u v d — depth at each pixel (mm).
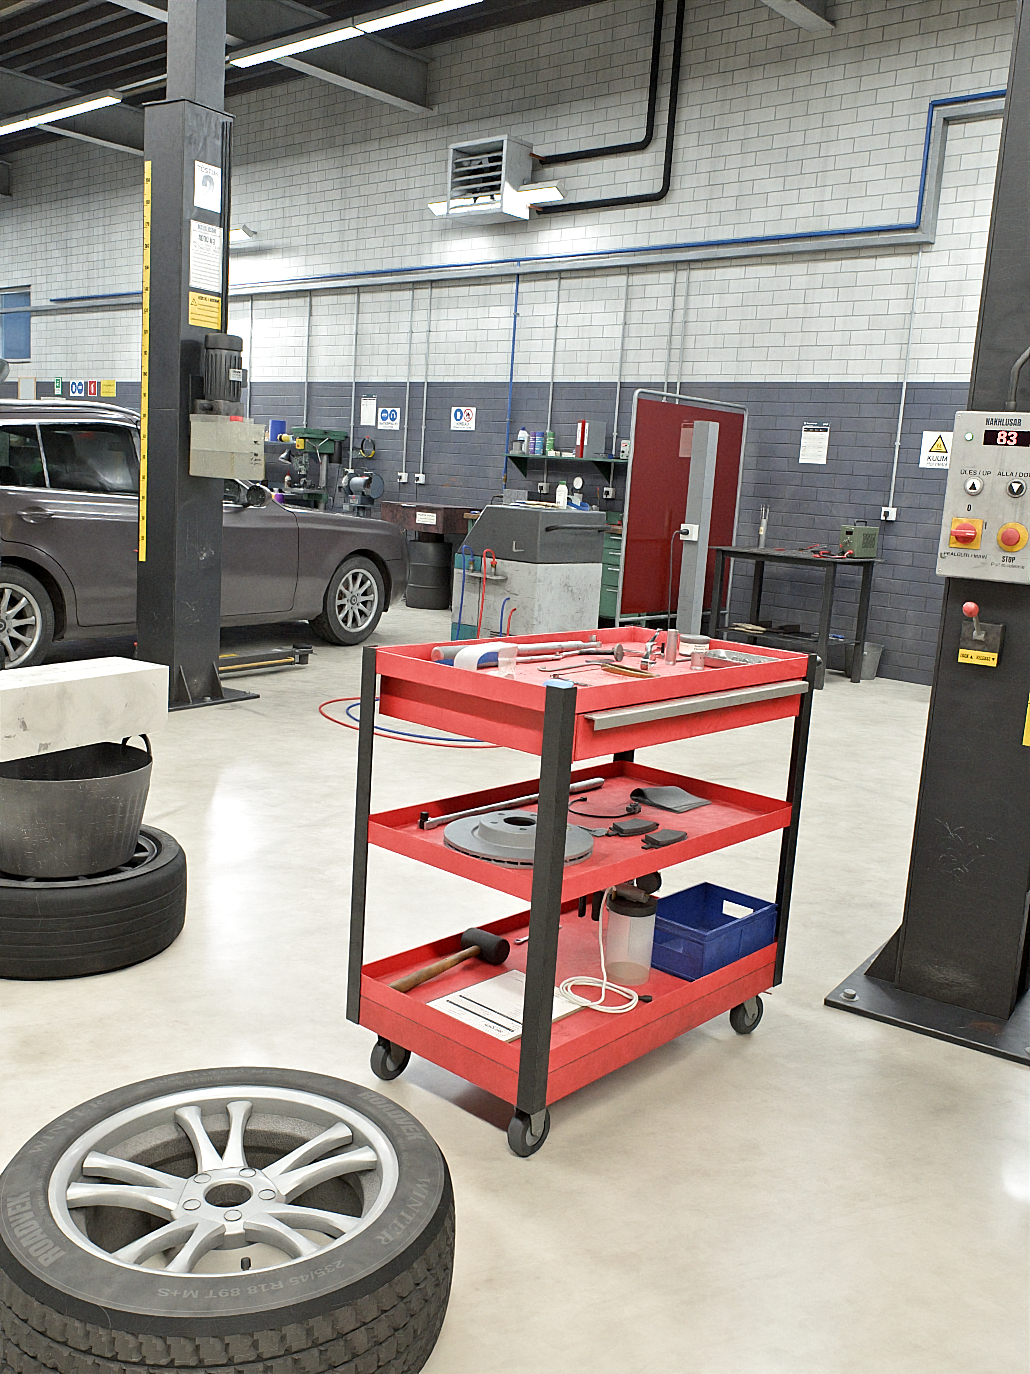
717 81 9125
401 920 3415
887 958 3154
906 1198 2220
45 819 2895
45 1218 1614
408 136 11303
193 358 5887
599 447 9977
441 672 2232
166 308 5835
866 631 8697
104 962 2913
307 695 6596
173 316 5815
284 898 3526
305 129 12248
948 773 2984
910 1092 2618
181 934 3212
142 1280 1508
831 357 8702
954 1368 1791
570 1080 2247
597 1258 1990
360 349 11976
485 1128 2361
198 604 6143
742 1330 1842
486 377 10907
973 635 2847
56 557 6341
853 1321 1879
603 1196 2163
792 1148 2363
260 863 3816
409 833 2471
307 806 4479
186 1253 1603
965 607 2724
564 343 10290
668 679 2275
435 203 10665
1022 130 2745
